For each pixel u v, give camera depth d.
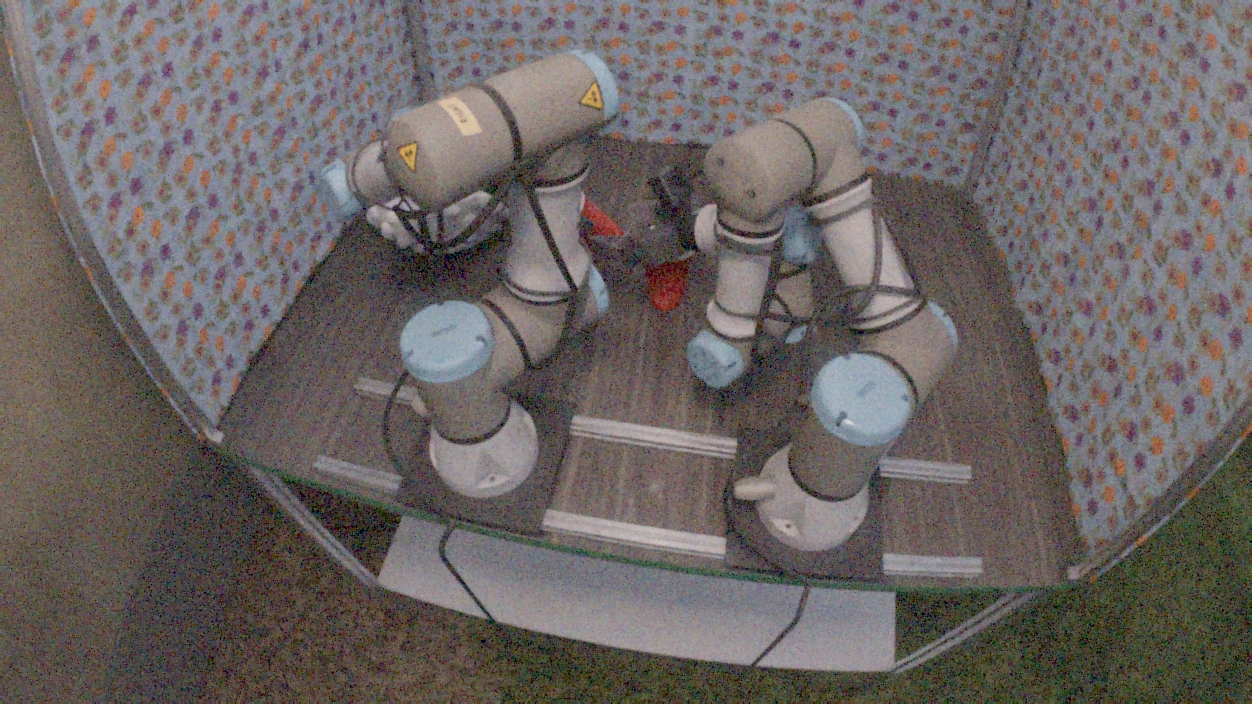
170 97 0.500
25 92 0.225
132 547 0.963
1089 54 0.584
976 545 0.604
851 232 0.512
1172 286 0.453
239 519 1.427
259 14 0.615
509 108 0.366
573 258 0.538
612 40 1.056
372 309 0.872
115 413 0.936
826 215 0.517
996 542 0.603
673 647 1.156
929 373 0.520
